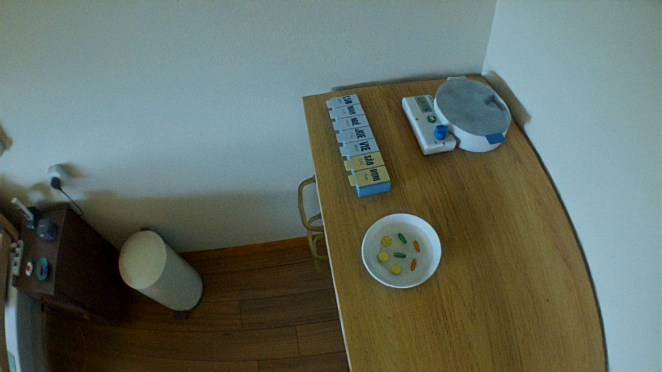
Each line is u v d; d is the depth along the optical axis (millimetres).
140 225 1138
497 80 727
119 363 1054
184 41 599
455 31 684
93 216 1037
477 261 481
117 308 1097
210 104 755
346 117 660
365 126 665
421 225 516
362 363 402
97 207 995
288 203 1165
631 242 300
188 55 630
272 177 1030
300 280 1348
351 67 743
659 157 224
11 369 436
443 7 627
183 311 1227
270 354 1146
